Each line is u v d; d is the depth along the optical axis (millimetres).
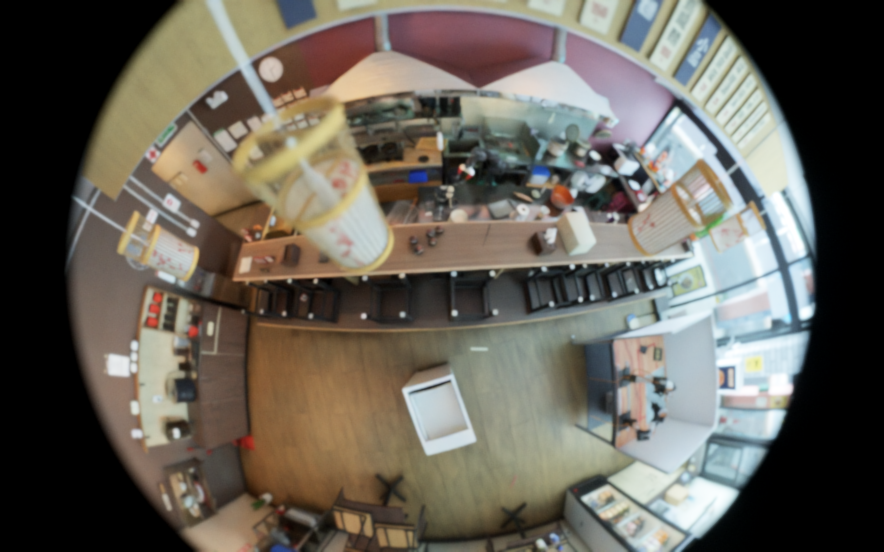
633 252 1465
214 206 2828
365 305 1721
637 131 1913
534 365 2150
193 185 2077
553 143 2201
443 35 1209
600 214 2001
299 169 373
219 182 2323
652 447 796
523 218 1750
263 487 1274
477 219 1939
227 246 2231
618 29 158
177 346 1132
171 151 1223
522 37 1158
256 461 1462
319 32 949
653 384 955
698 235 1346
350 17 202
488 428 1889
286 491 1336
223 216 3123
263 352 2150
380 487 1560
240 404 1658
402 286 1698
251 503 945
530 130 2070
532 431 1839
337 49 1187
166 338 991
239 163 211
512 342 2263
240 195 2822
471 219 1939
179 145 1247
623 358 1408
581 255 1451
